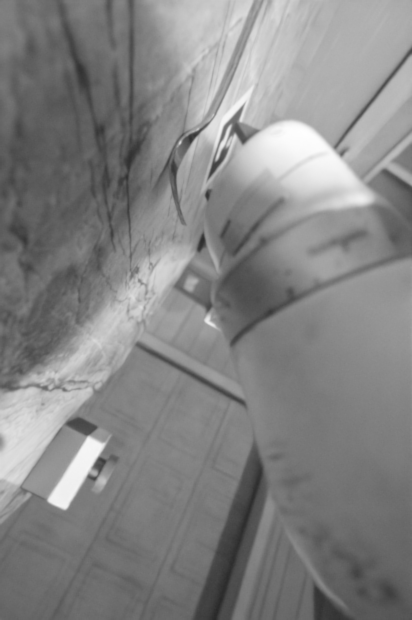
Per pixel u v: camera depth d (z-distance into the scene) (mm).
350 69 479
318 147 79
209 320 165
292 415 58
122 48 74
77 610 1459
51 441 254
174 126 132
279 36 232
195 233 406
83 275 127
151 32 81
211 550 1730
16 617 1386
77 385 232
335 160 77
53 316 121
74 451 255
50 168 73
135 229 159
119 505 1678
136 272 212
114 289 183
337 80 501
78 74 65
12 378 117
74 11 56
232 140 284
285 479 61
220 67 146
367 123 517
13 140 59
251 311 68
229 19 125
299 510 57
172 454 1867
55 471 245
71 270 114
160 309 2072
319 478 52
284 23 224
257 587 1610
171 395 2007
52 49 56
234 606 1532
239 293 72
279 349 61
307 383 55
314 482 53
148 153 122
